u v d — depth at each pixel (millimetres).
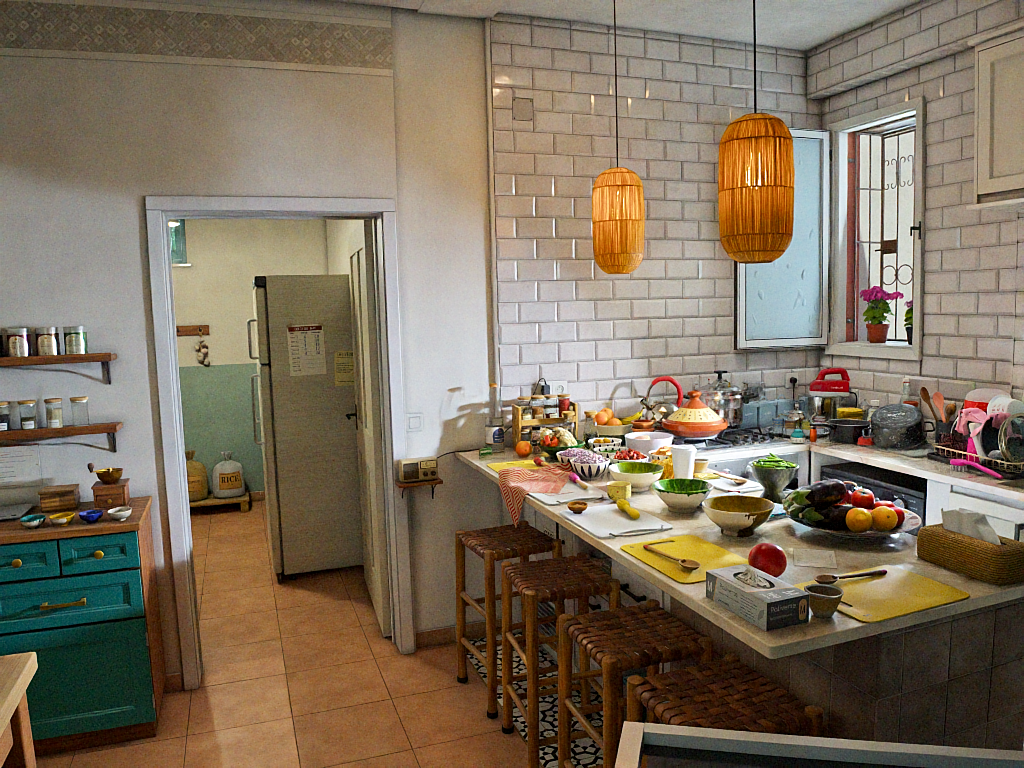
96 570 2726
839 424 3716
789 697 1817
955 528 1923
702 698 1837
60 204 2950
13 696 1574
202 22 3061
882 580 1801
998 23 3033
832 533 2092
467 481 3687
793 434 3595
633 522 2346
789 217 2223
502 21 3506
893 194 4779
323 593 4419
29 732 1736
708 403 3815
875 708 1670
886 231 4785
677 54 3825
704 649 2125
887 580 1800
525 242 3639
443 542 3674
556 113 3636
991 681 1791
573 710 2283
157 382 3127
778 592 1603
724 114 3952
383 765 2714
